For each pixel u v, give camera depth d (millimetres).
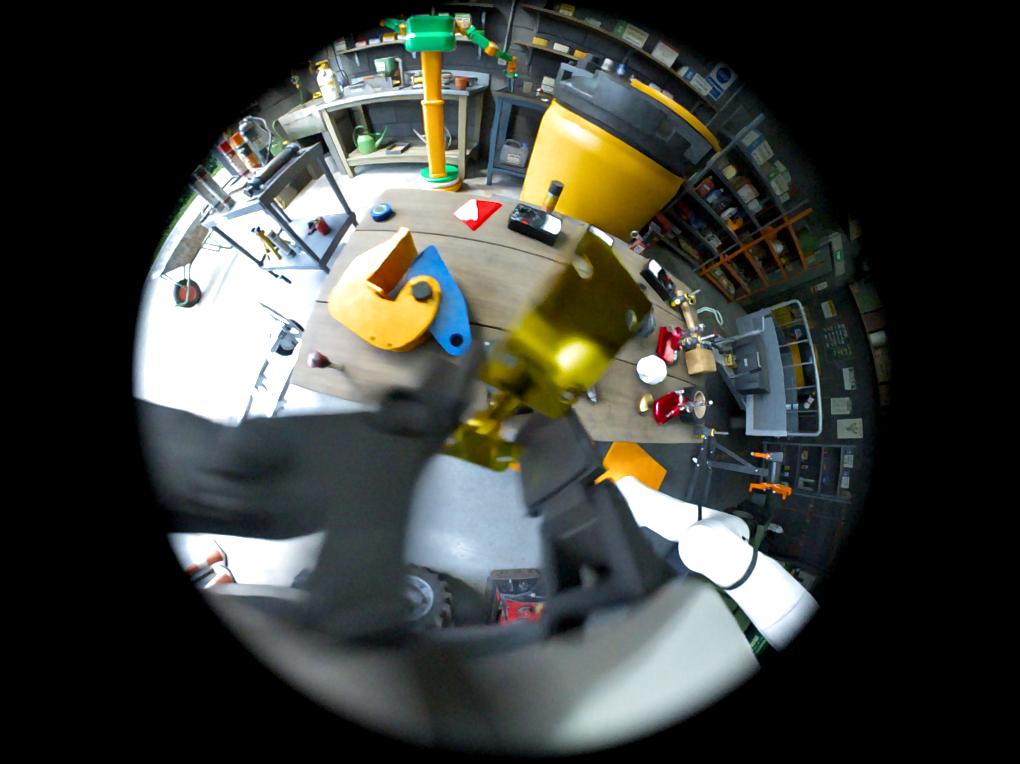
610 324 50
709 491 1305
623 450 551
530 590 807
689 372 462
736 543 151
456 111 877
